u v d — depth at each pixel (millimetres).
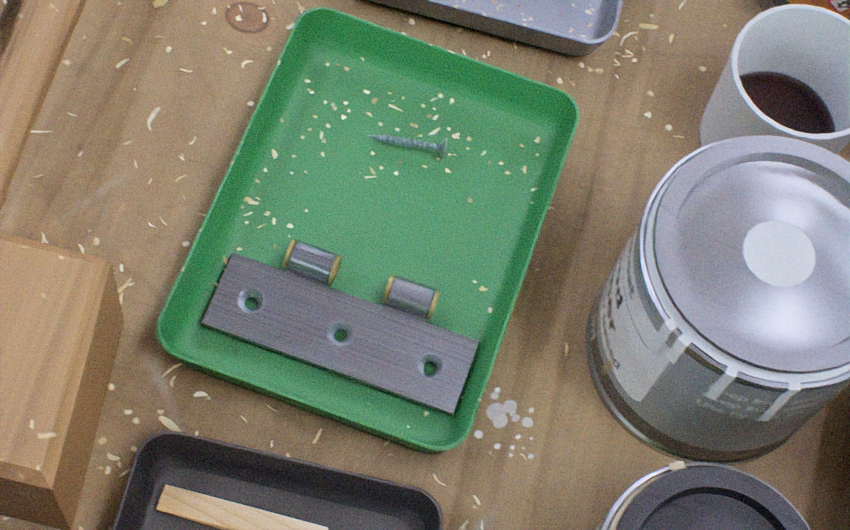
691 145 610
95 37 601
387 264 573
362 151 591
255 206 577
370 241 576
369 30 594
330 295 558
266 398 548
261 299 556
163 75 598
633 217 594
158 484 528
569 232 588
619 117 612
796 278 485
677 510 471
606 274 582
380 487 520
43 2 556
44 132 582
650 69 623
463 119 602
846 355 472
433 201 586
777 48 598
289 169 585
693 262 485
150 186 577
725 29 634
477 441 549
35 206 569
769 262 486
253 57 605
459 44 618
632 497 473
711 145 505
